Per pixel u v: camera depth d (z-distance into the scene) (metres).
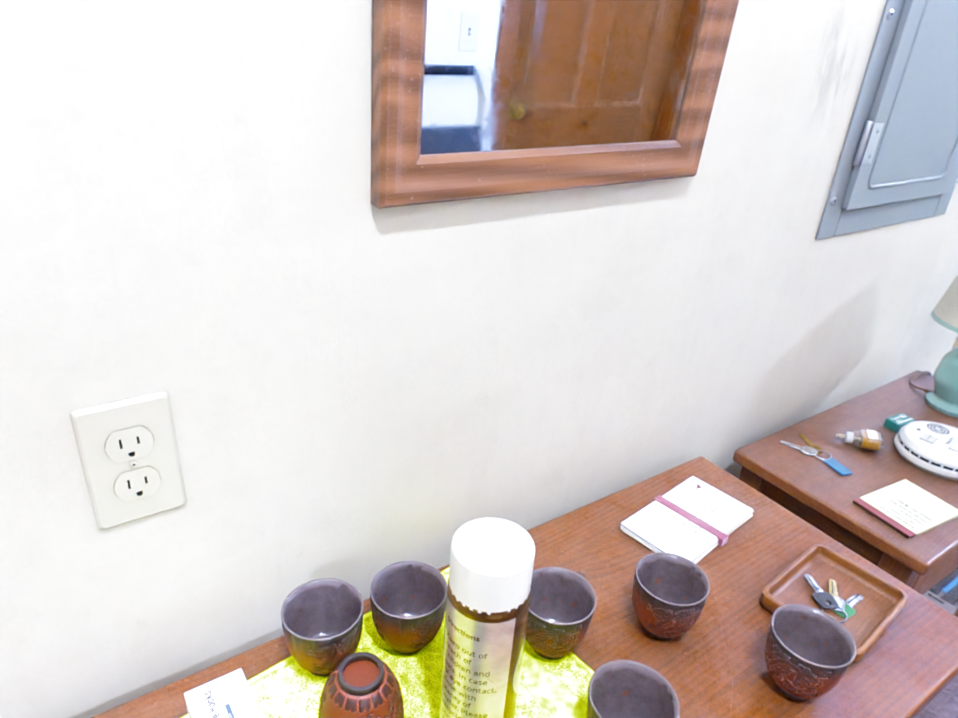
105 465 0.540
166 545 0.608
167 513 0.595
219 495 0.617
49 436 0.512
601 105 0.664
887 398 1.282
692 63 0.706
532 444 0.840
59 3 0.410
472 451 0.784
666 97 0.707
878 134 0.960
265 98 0.499
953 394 1.225
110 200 0.469
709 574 0.808
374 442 0.695
